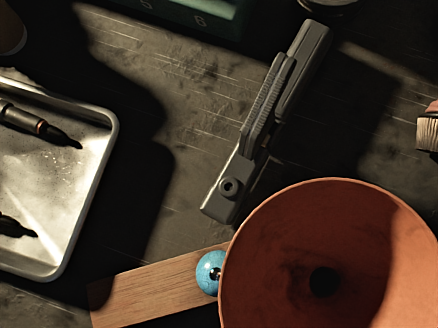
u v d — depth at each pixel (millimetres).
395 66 524
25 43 536
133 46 533
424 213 491
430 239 306
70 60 531
